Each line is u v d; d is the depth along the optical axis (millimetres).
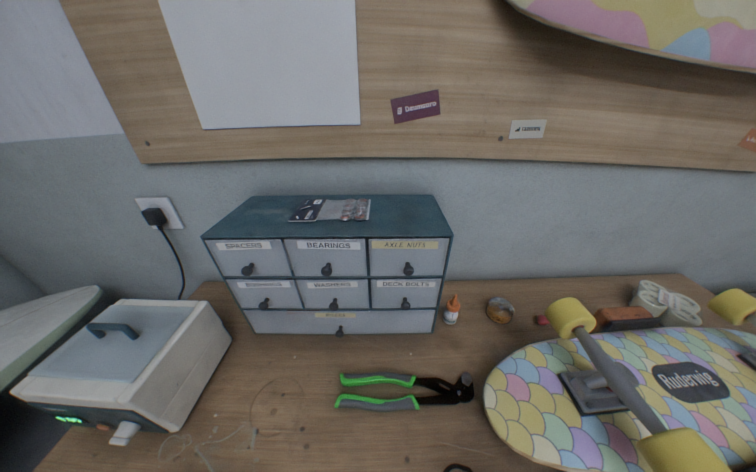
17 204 453
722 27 255
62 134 378
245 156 407
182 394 308
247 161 425
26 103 345
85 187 439
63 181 429
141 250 538
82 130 377
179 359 308
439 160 435
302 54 323
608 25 261
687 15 249
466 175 453
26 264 556
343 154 412
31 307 447
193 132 379
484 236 539
